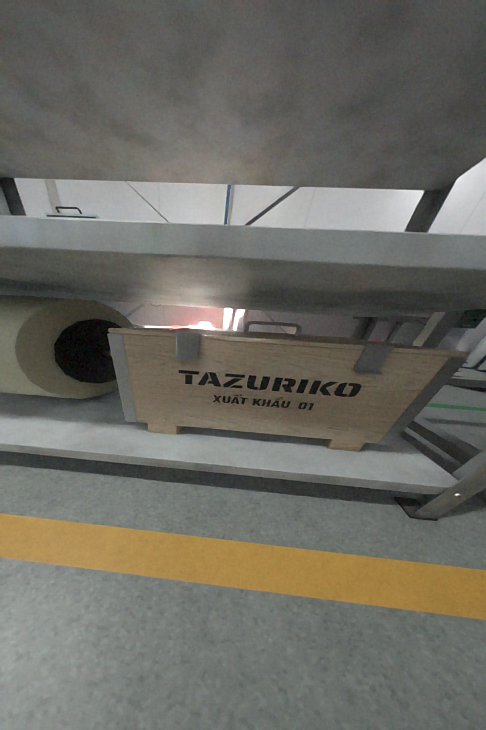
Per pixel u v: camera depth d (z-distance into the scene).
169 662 0.160
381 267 0.140
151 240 0.140
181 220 1.614
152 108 0.291
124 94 0.275
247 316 1.985
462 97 0.254
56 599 0.191
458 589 0.218
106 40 0.223
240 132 0.319
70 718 0.135
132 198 1.565
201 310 1.991
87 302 0.381
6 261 0.192
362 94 0.258
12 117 0.318
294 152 0.349
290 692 0.150
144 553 0.232
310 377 0.259
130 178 0.440
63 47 0.231
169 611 0.188
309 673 0.159
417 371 0.242
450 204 1.436
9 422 0.347
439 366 0.236
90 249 0.146
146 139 0.342
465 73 0.231
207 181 0.434
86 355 0.392
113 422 0.369
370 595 0.208
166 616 0.184
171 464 0.285
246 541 0.253
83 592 0.197
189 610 0.189
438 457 0.457
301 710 0.143
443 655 0.172
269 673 0.157
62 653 0.161
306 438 0.357
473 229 1.498
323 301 0.320
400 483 0.265
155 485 0.329
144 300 0.500
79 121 0.318
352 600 0.203
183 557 0.231
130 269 0.192
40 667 0.154
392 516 0.301
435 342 0.541
